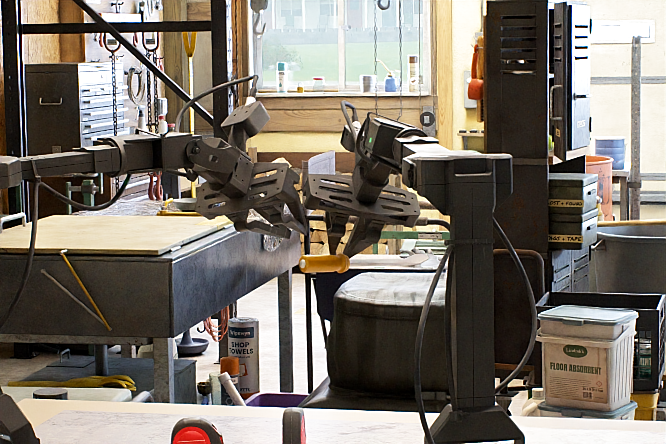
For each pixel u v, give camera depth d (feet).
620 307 18.934
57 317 14.531
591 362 16.916
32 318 14.583
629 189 29.113
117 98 27.713
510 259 19.489
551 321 17.090
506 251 19.302
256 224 6.632
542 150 19.190
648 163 33.412
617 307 18.943
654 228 22.956
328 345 10.785
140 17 31.628
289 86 35.370
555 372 17.166
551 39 20.963
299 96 35.016
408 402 10.592
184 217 16.900
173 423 8.527
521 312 19.510
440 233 26.341
